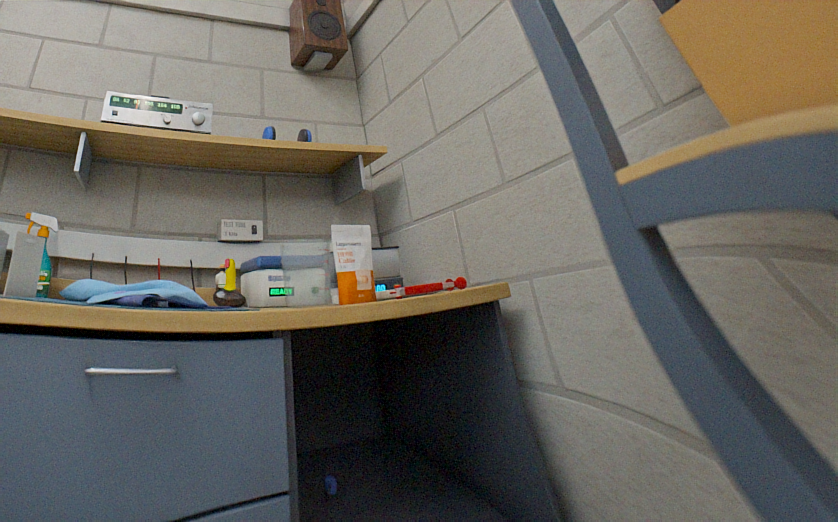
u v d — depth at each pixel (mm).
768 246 483
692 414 238
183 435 525
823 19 282
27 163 1241
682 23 380
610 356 622
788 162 213
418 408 937
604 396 621
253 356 625
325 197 1496
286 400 606
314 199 1479
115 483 476
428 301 753
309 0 1841
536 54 427
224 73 1697
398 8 1634
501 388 731
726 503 513
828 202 202
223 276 1068
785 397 473
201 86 1628
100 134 1167
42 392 507
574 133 361
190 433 529
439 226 1165
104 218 1223
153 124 1219
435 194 1217
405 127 1448
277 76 1766
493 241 954
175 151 1288
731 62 330
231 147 1268
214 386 579
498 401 730
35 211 1161
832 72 276
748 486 223
